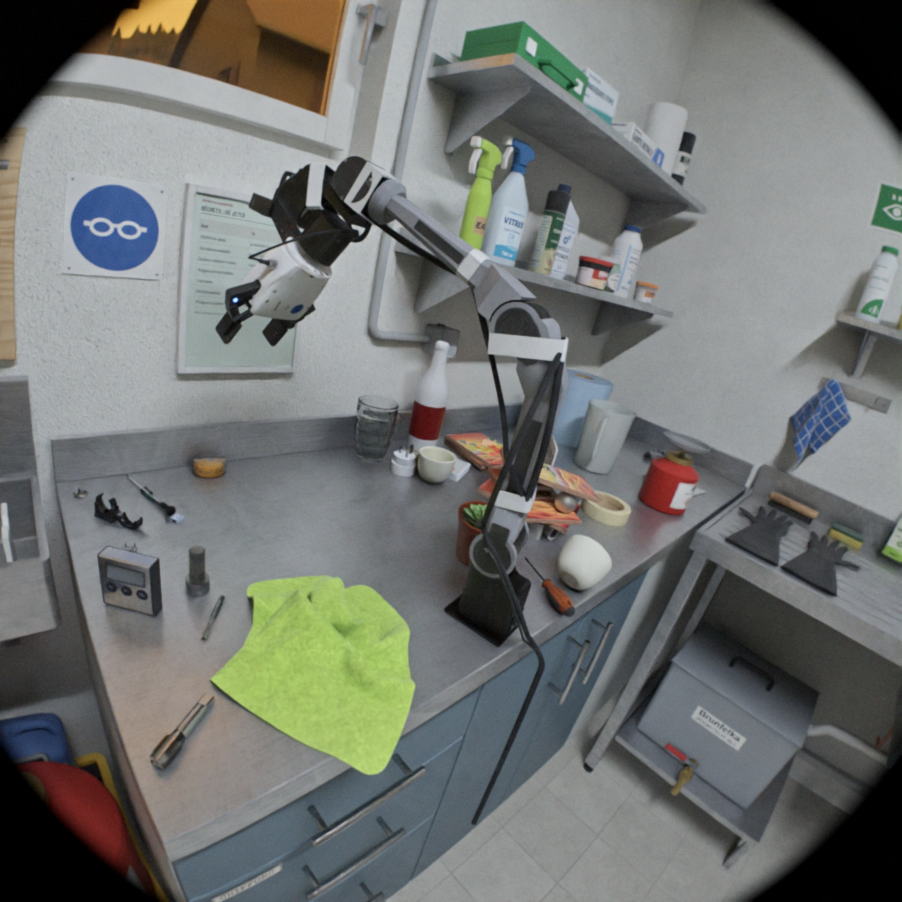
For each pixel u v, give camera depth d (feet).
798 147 4.274
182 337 2.602
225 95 2.400
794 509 4.428
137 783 1.176
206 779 1.251
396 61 2.805
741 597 5.203
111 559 1.651
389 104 2.908
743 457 5.076
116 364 2.466
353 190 1.812
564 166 4.246
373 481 3.255
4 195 1.749
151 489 2.556
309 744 1.438
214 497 2.638
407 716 1.643
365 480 3.243
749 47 4.378
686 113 4.208
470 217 3.071
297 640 1.714
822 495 4.465
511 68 2.555
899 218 3.722
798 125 4.227
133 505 2.379
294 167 2.691
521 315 1.671
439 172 3.385
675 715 4.288
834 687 4.512
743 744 3.831
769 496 4.609
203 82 2.295
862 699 4.296
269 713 1.497
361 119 3.030
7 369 2.093
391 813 2.244
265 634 1.742
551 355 1.676
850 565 3.553
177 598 1.879
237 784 1.264
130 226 2.237
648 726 4.500
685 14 4.525
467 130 3.154
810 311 4.446
